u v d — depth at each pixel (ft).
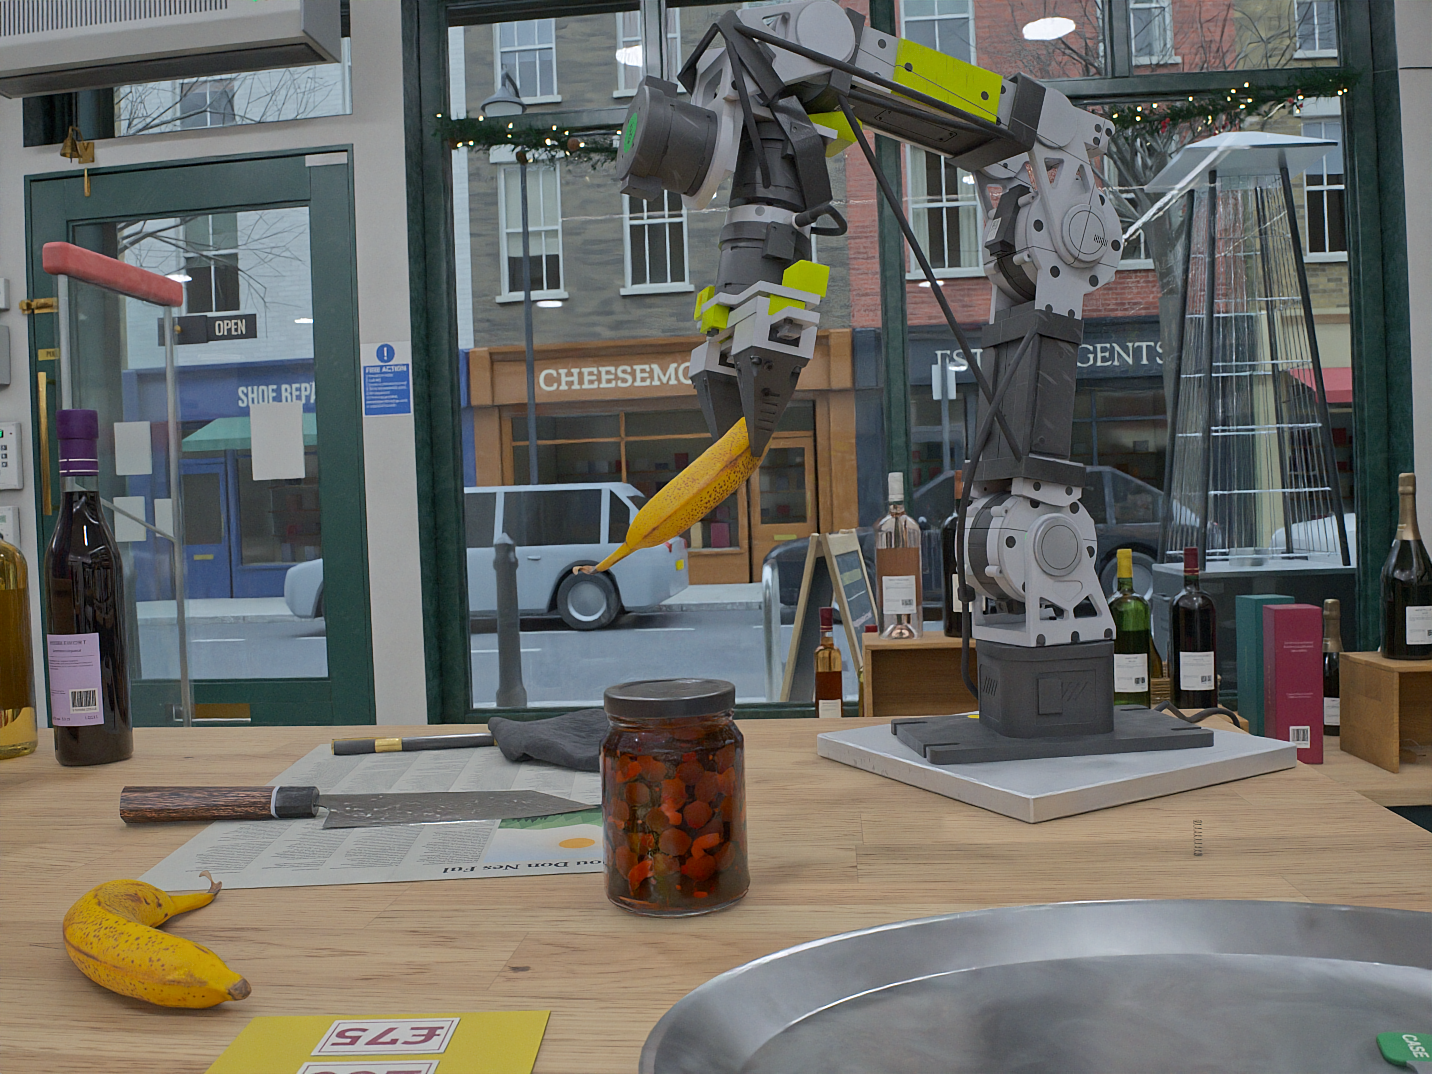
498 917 1.872
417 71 10.490
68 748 3.159
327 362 10.290
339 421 10.297
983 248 2.869
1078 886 1.914
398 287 10.191
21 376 10.572
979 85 2.610
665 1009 1.499
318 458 10.355
